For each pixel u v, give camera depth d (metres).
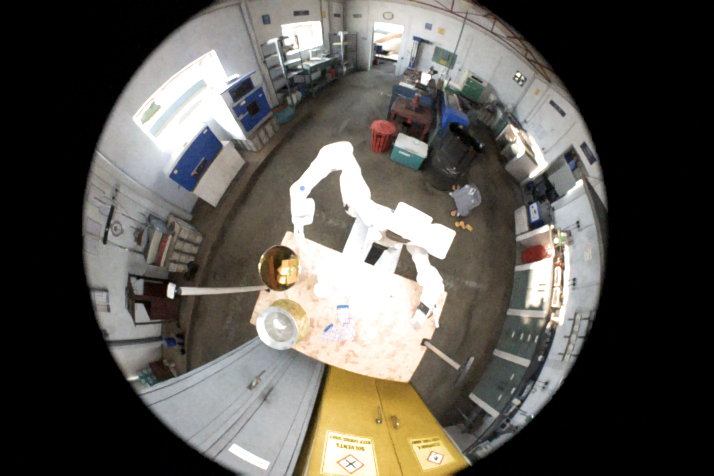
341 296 0.928
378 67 3.763
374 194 1.945
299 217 0.716
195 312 1.438
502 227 1.789
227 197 1.880
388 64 4.043
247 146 2.027
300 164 2.117
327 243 1.768
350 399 0.618
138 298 0.558
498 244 1.707
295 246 1.025
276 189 1.999
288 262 0.754
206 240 1.689
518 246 1.608
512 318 1.183
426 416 0.439
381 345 0.824
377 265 1.320
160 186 1.059
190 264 1.435
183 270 1.404
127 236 0.589
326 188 1.980
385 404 0.604
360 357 0.801
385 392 0.758
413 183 1.997
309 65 2.000
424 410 0.512
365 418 0.448
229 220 1.867
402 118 2.253
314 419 0.405
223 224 1.784
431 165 1.774
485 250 1.691
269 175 2.079
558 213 0.868
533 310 0.842
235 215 1.901
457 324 1.425
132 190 0.570
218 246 1.768
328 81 2.842
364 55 2.948
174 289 0.253
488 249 1.693
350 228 1.816
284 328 0.843
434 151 1.650
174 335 1.168
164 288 1.222
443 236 0.568
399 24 1.394
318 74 2.931
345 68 3.137
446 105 1.487
